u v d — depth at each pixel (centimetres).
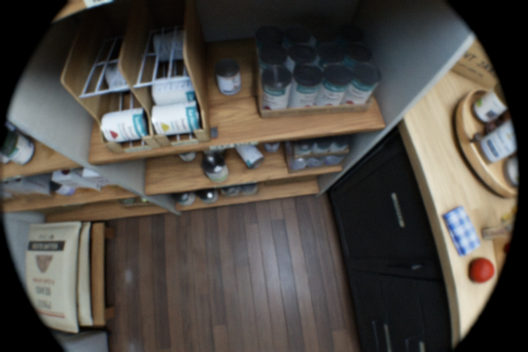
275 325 120.7
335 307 123.6
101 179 80.3
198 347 116.5
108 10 54.4
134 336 117.3
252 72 68.3
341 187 114.5
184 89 53.8
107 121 51.5
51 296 92.6
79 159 55.7
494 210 50.7
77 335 95.7
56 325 92.0
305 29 59.3
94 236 122.6
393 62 54.7
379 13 55.6
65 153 51.5
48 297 92.3
